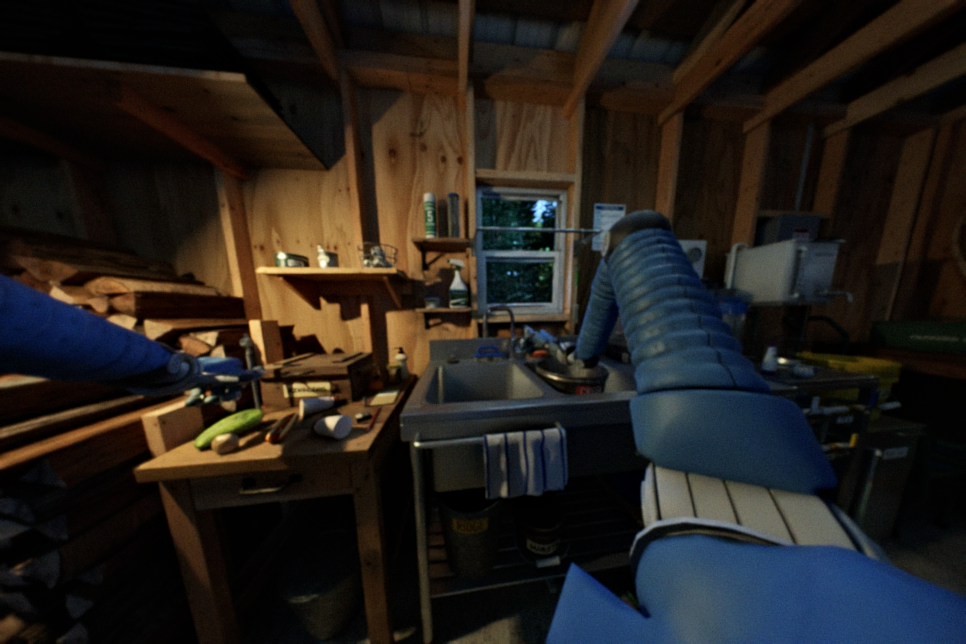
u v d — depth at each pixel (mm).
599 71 1125
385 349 1234
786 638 83
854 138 1390
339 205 1107
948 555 933
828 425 902
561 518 758
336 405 771
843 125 1275
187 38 644
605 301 500
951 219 1357
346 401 807
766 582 103
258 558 772
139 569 585
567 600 133
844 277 1531
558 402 609
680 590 123
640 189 1276
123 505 515
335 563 719
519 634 729
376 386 905
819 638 71
